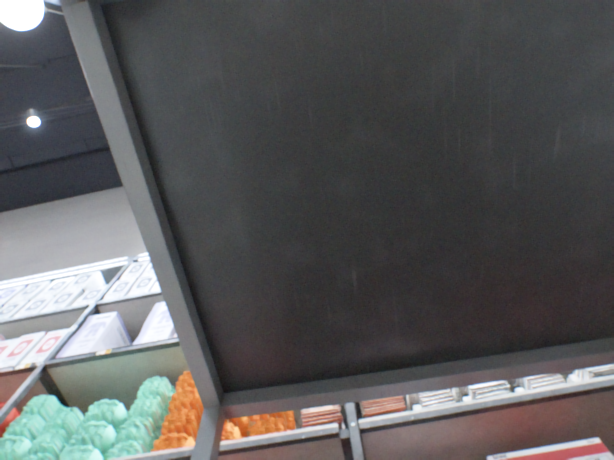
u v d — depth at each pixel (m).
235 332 0.860
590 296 0.842
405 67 0.650
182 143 0.693
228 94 0.662
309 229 0.765
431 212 0.755
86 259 3.840
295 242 0.775
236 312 0.839
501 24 0.626
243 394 0.916
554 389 0.919
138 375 1.488
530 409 0.924
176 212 0.745
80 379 1.491
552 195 0.746
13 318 1.894
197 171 0.714
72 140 6.816
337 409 1.026
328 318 0.850
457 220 0.763
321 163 0.713
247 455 0.967
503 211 0.757
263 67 0.646
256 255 0.785
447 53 0.642
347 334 0.868
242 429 1.104
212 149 0.699
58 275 2.358
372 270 0.804
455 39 0.634
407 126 0.689
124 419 1.237
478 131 0.695
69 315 1.883
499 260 0.801
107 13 0.609
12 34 6.129
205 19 0.616
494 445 0.972
